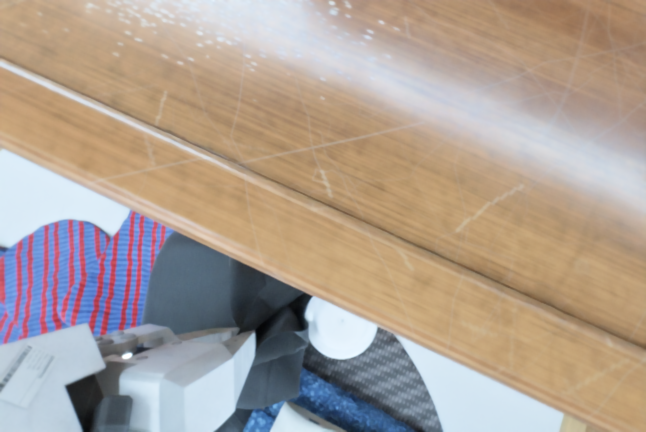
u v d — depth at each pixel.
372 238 0.066
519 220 0.074
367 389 0.292
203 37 0.082
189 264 0.280
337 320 0.226
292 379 0.245
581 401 0.061
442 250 0.072
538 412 0.293
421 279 0.065
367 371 0.295
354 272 0.065
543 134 0.079
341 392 0.273
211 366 0.145
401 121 0.079
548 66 0.083
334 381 0.292
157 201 0.067
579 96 0.082
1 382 0.102
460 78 0.082
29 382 0.107
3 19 0.081
